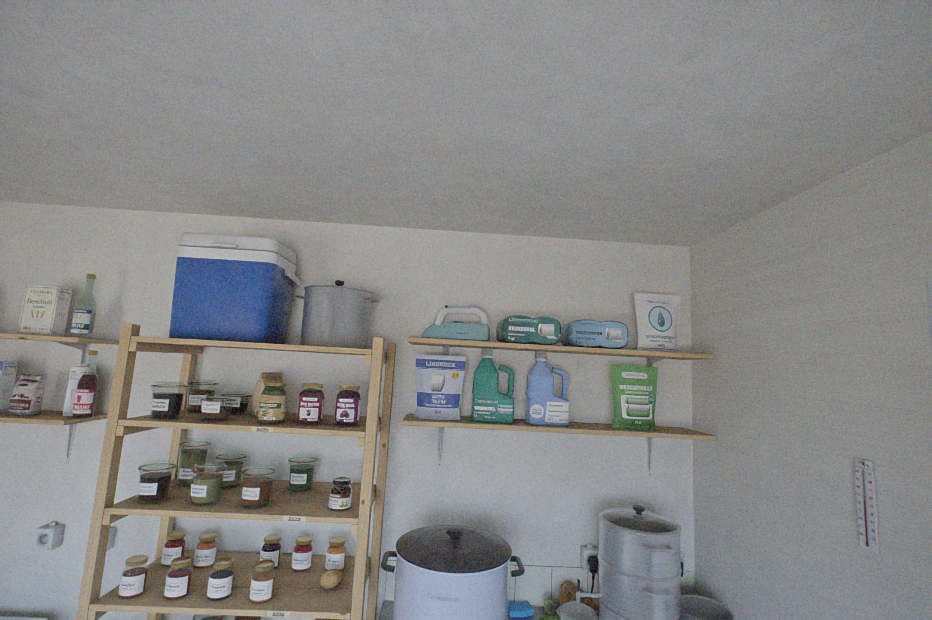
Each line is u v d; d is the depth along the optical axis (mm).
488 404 1764
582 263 2046
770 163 1249
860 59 834
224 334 1599
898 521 1071
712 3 728
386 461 1838
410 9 774
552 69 909
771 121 1048
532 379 1786
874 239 1174
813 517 1312
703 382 1906
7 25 868
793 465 1397
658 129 1108
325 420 1700
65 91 1084
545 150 1245
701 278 1968
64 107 1157
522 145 1224
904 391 1075
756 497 1550
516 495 1899
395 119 1128
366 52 889
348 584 1588
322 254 1998
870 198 1192
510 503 1893
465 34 826
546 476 1914
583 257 2050
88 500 1822
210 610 1391
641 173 1355
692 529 1912
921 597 1011
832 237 1304
